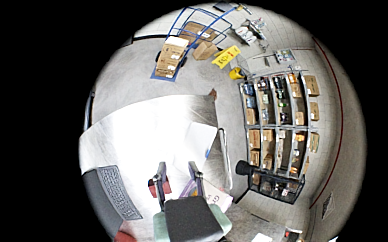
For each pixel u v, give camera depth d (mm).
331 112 591
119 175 105
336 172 494
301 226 761
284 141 1849
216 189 220
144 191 175
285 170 1968
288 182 1717
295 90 954
